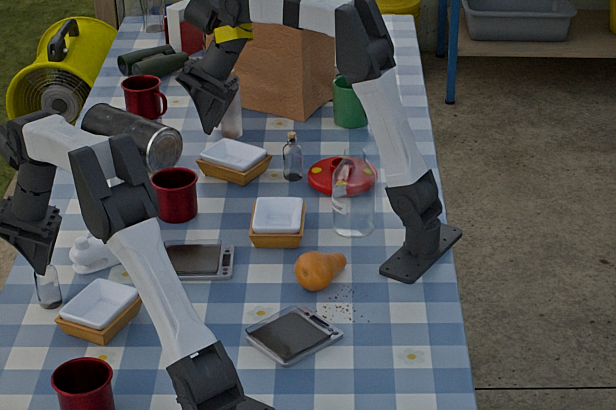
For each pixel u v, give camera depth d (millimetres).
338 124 2374
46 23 5011
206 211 2078
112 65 2653
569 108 4208
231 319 1795
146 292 1474
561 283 3218
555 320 3067
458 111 4170
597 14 4454
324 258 1833
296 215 1986
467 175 3753
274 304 1830
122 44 2765
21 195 1678
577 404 2771
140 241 1464
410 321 1794
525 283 3216
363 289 1868
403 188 1863
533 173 3771
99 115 2207
